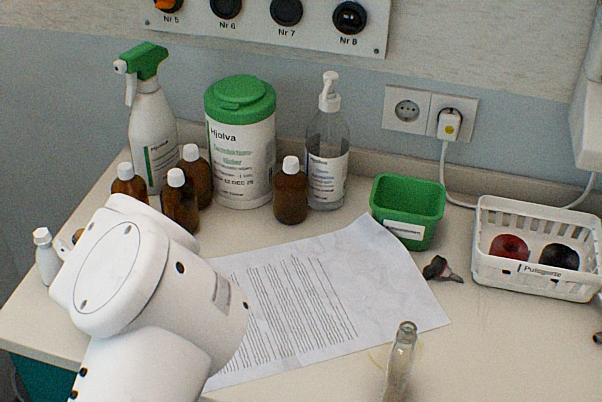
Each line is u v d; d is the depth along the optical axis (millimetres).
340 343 854
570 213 972
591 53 858
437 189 998
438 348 850
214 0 989
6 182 1427
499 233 1021
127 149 1187
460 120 1005
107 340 380
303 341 855
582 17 881
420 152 1099
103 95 1197
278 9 974
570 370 819
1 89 1254
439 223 1046
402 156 1103
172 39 1084
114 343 375
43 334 847
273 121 994
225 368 818
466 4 919
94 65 1159
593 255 957
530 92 977
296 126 1131
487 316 894
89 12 1090
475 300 917
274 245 998
